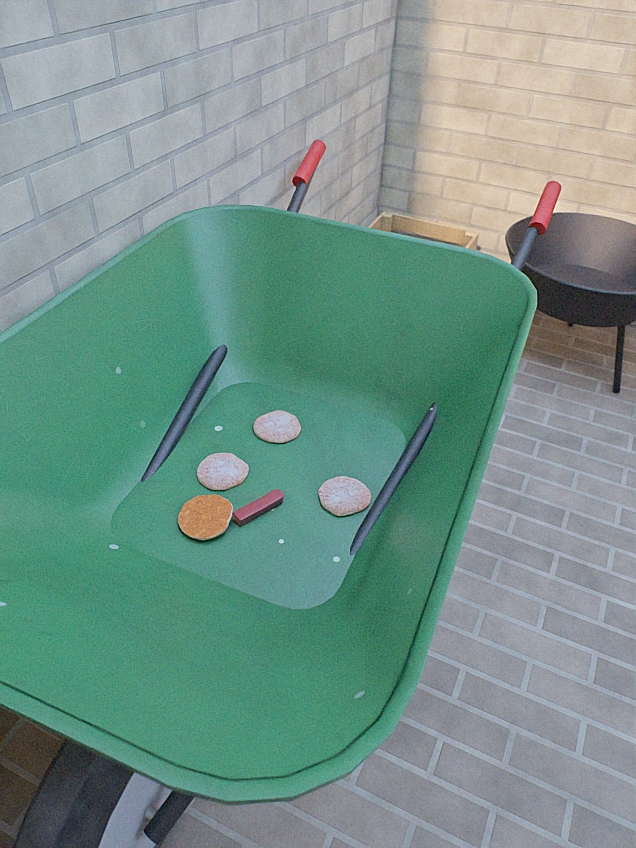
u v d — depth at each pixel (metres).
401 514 0.830
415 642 0.506
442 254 1.030
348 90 1.616
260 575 0.832
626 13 1.536
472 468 0.658
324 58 1.450
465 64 1.745
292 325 1.124
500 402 0.736
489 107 1.782
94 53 0.861
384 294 1.068
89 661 0.538
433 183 1.973
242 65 1.174
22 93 0.781
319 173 1.613
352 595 0.788
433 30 1.730
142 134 0.992
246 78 1.198
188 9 0.999
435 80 1.801
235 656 0.635
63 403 0.859
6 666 0.491
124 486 0.929
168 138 1.050
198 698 0.529
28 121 0.801
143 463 0.964
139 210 1.041
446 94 1.810
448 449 0.806
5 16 0.730
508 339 0.877
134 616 0.661
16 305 0.873
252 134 1.276
